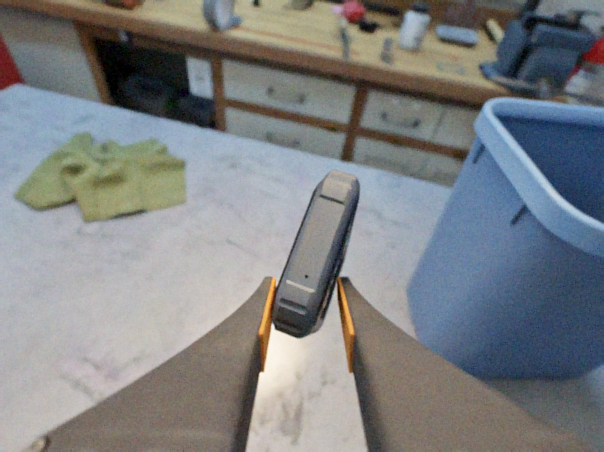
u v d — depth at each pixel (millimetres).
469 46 1071
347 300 113
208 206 602
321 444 367
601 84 1310
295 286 104
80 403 369
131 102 1543
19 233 517
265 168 697
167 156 677
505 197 279
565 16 1133
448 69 920
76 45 1079
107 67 1754
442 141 1018
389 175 728
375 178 715
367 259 556
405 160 1091
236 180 660
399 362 80
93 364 398
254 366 84
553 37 684
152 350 416
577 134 357
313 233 109
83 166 575
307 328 107
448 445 58
